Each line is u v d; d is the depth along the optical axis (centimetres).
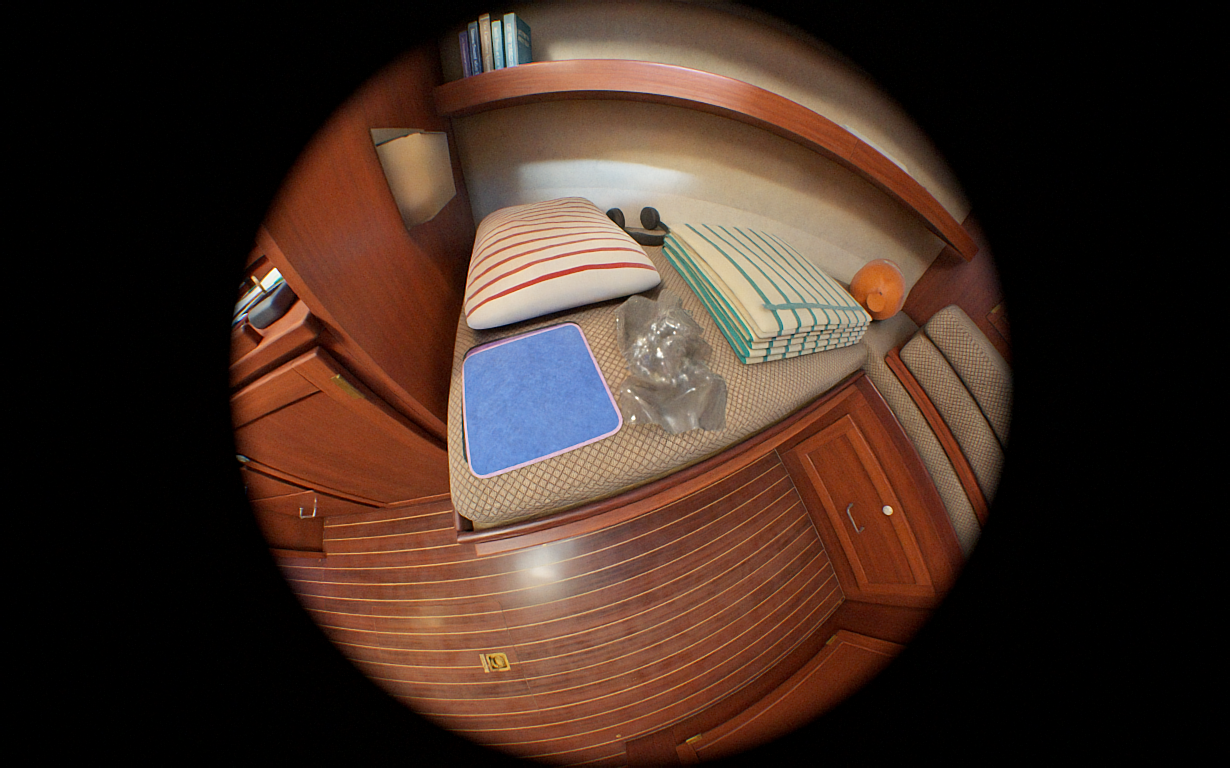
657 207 66.5
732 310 35.9
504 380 31.0
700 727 25.2
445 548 58.5
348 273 14.3
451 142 40.9
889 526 38.0
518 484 24.2
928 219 29.2
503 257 32.7
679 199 64.3
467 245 58.7
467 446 25.3
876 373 45.0
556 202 45.5
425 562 53.8
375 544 51.8
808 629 44.9
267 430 13.0
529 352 34.1
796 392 34.8
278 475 19.0
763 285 35.1
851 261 65.8
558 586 57.6
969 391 22.2
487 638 43.3
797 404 36.7
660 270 50.9
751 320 33.0
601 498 32.4
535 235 35.1
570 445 26.8
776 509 74.3
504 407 28.6
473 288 31.9
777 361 37.4
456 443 26.0
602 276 35.1
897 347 41.9
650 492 30.4
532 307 33.3
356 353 16.4
